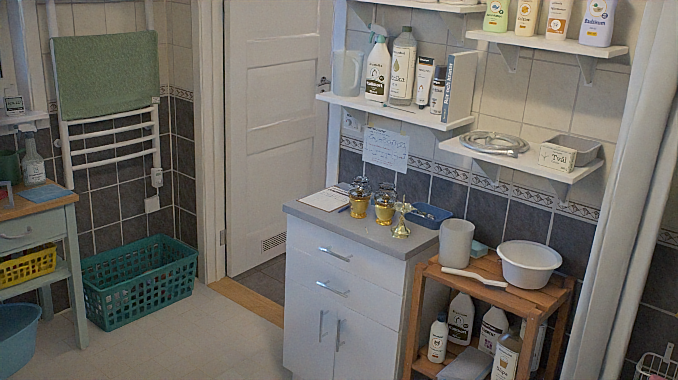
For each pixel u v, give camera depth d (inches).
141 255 130.17
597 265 69.63
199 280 134.00
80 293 105.89
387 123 92.07
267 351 112.61
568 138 74.52
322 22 136.95
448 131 85.08
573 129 74.51
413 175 91.32
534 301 73.34
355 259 84.86
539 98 76.26
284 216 145.27
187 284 126.58
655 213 64.92
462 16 79.54
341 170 100.27
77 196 99.51
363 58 92.00
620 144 64.93
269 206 139.64
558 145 68.45
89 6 107.91
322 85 142.81
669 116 62.43
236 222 132.14
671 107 62.14
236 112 123.59
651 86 61.23
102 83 108.86
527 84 76.81
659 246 71.39
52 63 103.02
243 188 131.05
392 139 92.13
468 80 79.20
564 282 78.73
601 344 71.27
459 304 86.86
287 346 99.24
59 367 105.20
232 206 129.86
